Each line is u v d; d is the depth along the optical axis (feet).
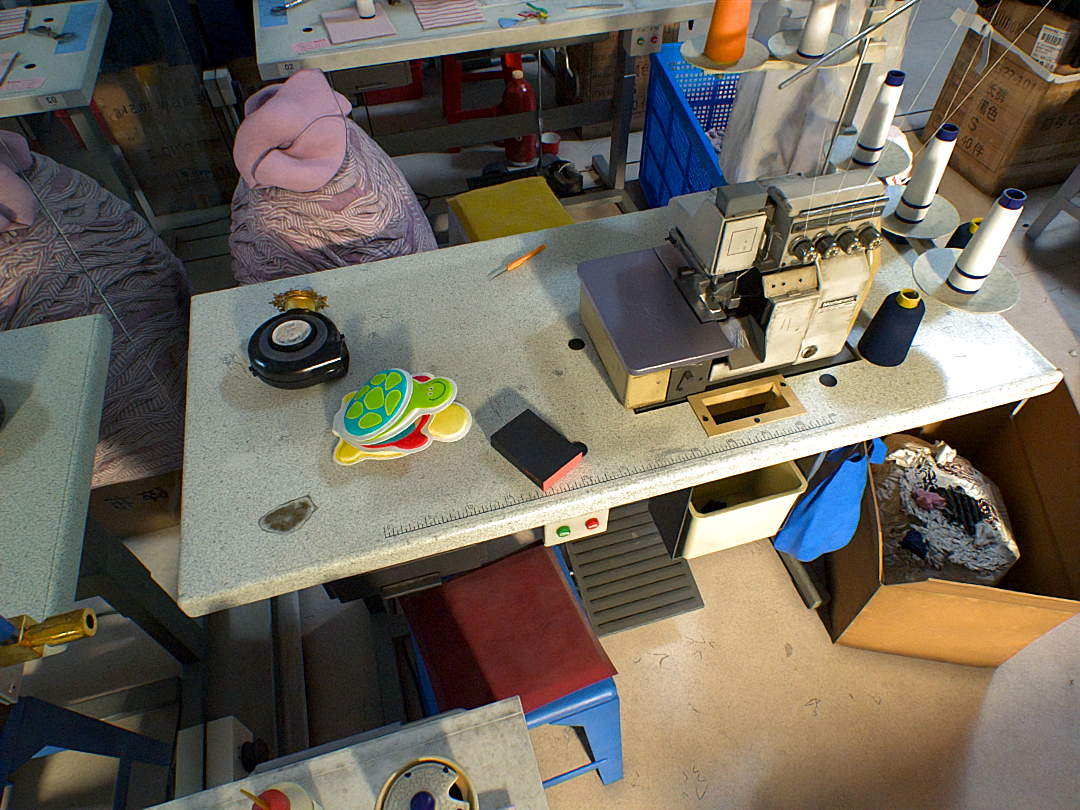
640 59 8.676
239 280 4.387
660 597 4.877
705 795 4.342
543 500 2.819
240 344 3.418
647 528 5.121
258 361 3.126
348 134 4.452
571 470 2.910
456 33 5.691
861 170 2.825
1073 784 4.351
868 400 3.130
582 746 4.533
